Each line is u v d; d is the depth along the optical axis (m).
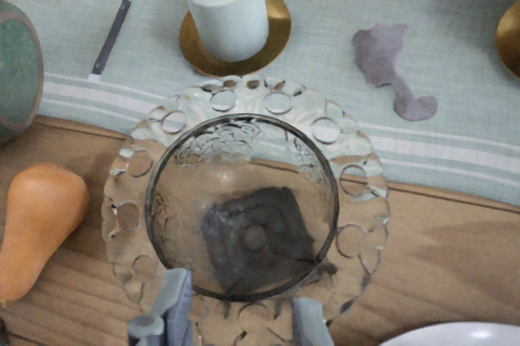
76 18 0.641
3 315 0.507
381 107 0.510
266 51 0.559
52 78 0.611
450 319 0.427
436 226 0.457
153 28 0.610
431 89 0.507
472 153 0.474
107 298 0.492
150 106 0.566
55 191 0.479
